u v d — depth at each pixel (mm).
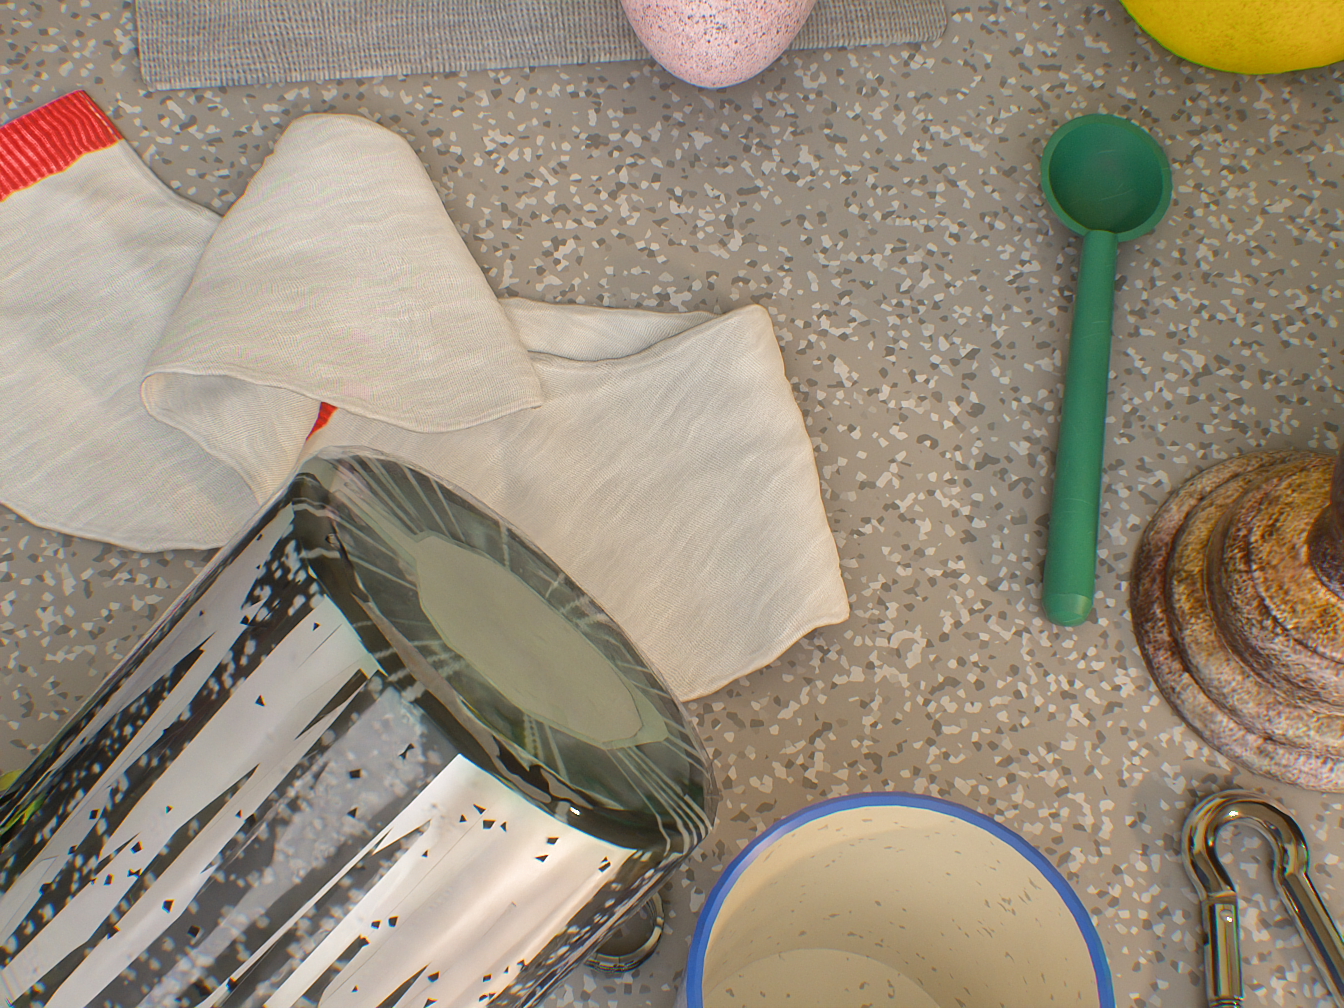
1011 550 619
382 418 606
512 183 653
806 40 681
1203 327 655
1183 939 578
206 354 597
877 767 589
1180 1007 570
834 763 589
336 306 614
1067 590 601
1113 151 667
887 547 616
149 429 606
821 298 647
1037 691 602
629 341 632
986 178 669
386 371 611
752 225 655
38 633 583
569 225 649
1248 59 658
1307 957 579
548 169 656
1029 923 495
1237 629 588
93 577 590
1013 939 505
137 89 654
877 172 666
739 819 580
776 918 533
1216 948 569
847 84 679
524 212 649
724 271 647
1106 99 685
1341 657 577
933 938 535
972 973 532
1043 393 641
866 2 689
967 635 607
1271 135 686
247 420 596
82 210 633
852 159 667
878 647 603
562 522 604
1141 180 663
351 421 611
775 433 609
